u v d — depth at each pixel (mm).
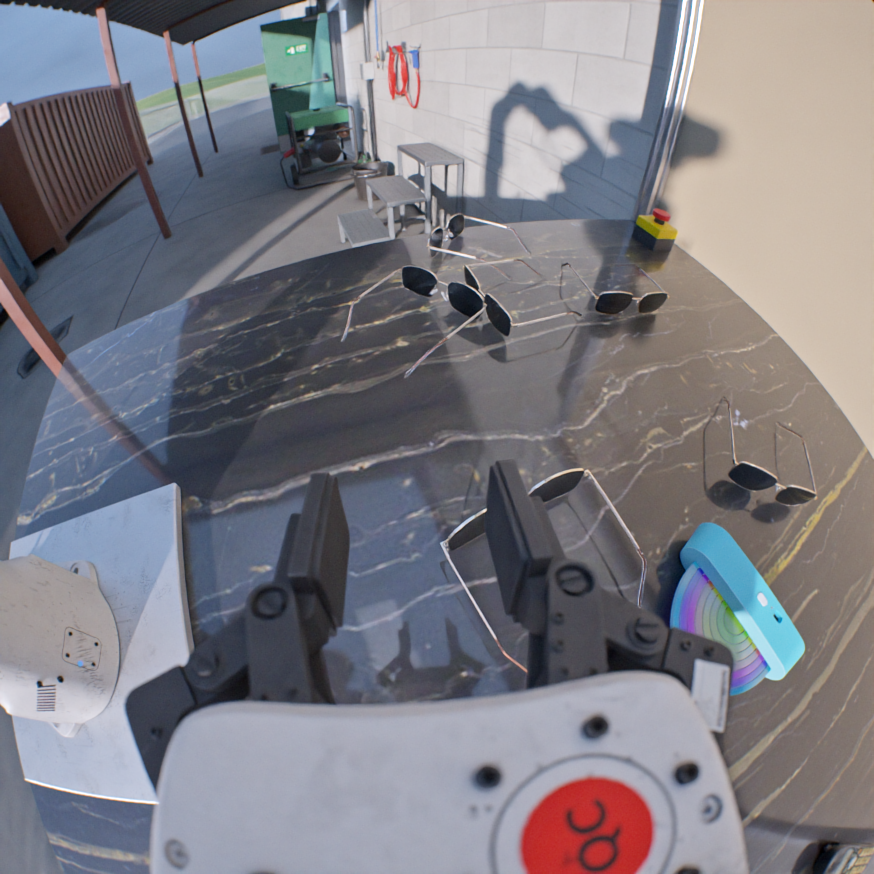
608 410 386
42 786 120
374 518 320
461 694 238
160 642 235
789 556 274
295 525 102
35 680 133
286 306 498
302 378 415
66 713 158
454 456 355
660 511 317
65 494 324
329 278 536
